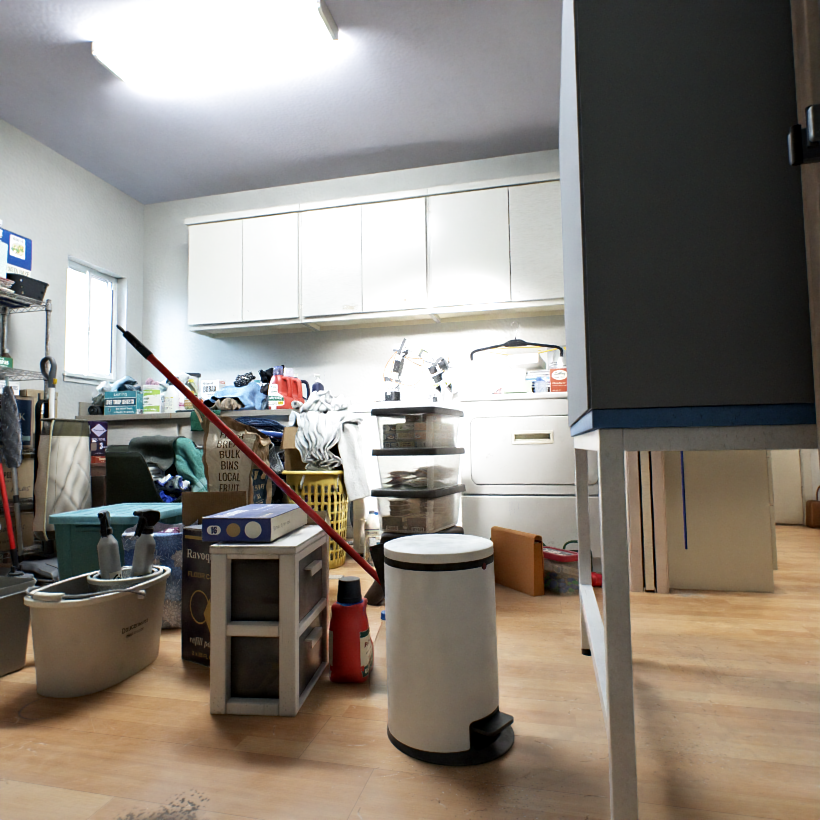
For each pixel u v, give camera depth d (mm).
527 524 2807
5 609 1654
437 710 1186
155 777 1133
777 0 853
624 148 896
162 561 2089
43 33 2753
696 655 1739
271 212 4015
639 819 985
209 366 4448
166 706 1446
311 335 4255
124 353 4428
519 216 3602
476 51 2922
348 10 2636
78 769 1165
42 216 3720
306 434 3078
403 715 1221
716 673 1602
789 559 3129
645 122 891
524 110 3444
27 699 1498
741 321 840
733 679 1560
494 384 3545
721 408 845
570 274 1350
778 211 836
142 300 4632
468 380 3847
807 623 2028
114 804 1048
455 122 3561
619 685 866
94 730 1327
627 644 867
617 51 908
